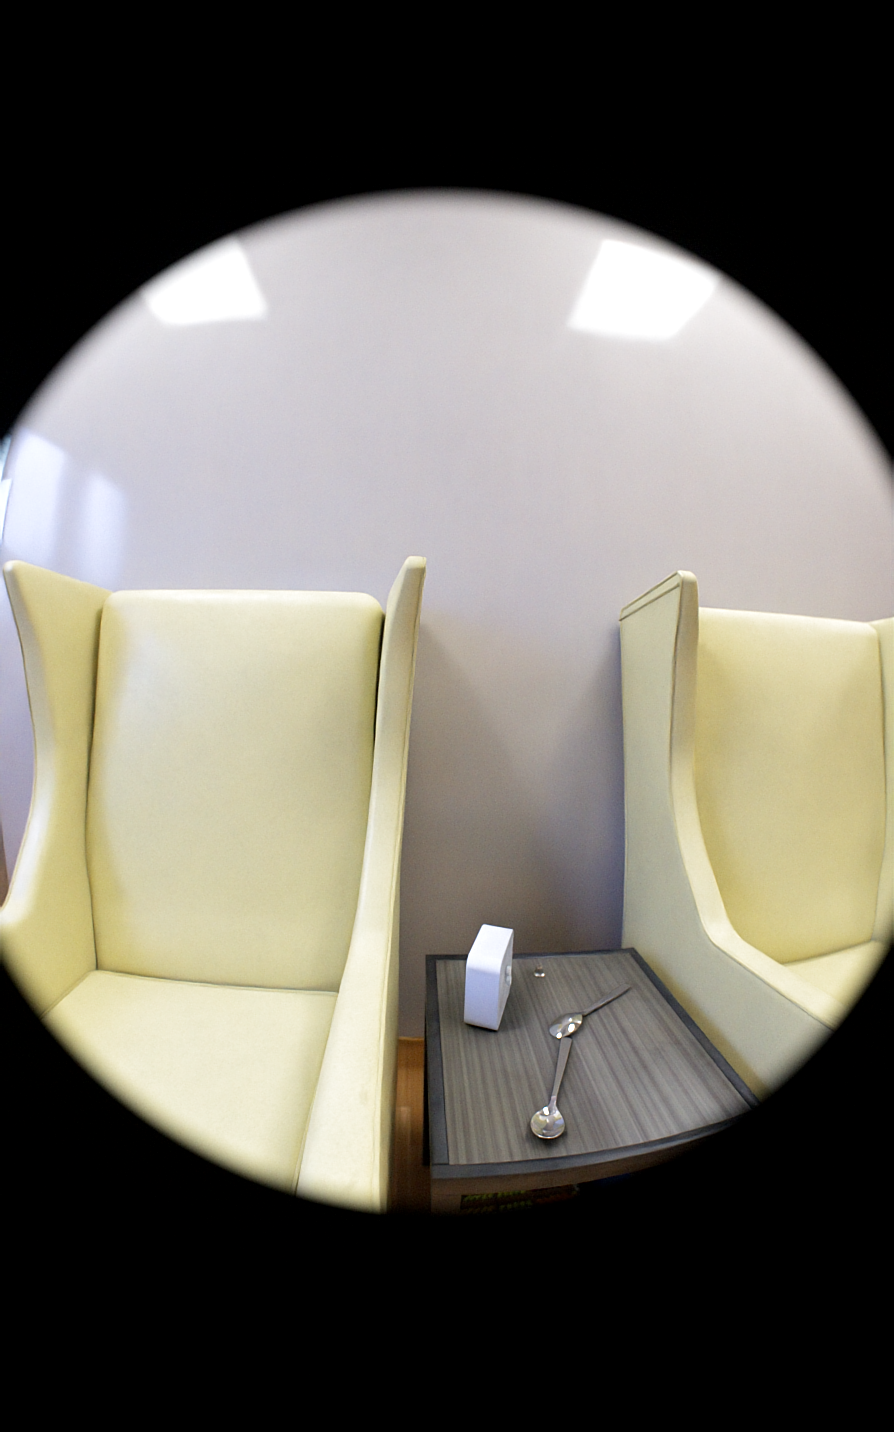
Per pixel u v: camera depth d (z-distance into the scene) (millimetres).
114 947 749
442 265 968
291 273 951
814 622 909
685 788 793
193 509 965
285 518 977
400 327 971
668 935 775
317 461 975
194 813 778
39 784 731
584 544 1012
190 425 957
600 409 1001
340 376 969
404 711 763
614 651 1024
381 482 984
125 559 962
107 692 811
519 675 1016
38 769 736
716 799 848
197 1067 543
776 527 1034
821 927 812
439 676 1007
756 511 1029
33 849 684
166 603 834
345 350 967
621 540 1015
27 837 695
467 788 1020
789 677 866
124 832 779
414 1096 968
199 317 944
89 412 940
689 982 693
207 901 764
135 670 806
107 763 796
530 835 1031
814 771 846
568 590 1014
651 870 855
